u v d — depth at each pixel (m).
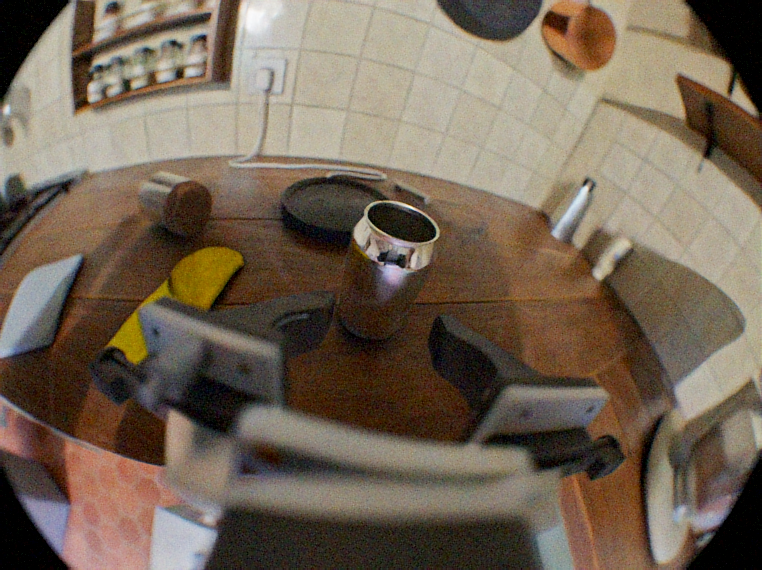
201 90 0.317
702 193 0.191
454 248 0.374
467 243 0.399
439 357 0.103
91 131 0.230
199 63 0.237
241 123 0.410
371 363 0.204
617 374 0.264
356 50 0.347
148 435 0.102
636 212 0.414
